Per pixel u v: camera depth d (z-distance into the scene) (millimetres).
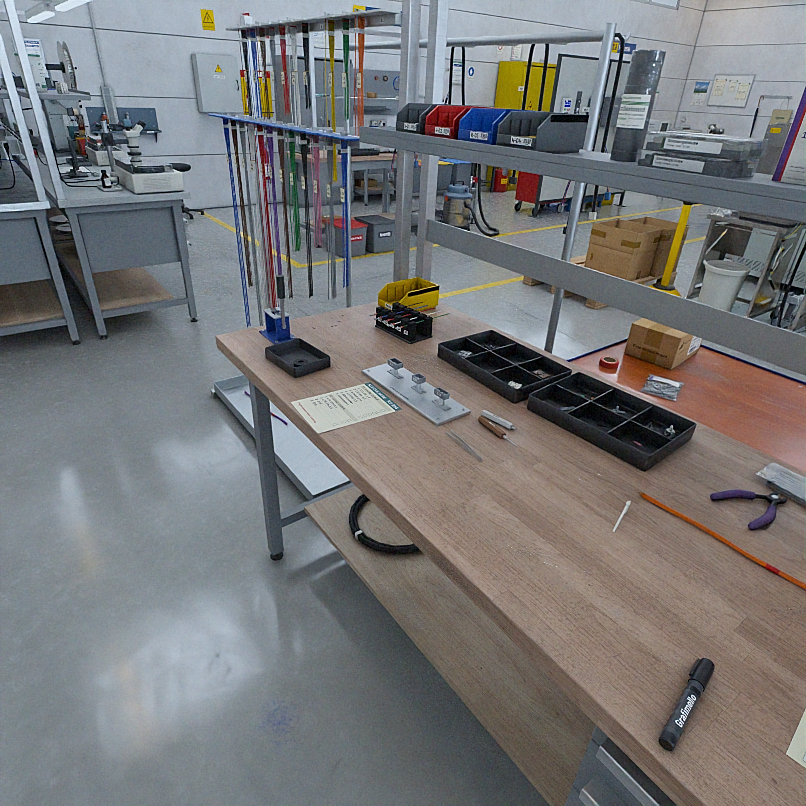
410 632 1507
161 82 6311
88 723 1453
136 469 2395
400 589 1634
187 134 6701
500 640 1497
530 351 1455
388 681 1590
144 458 2466
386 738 1451
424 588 1641
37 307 3453
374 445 1104
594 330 4034
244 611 1779
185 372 3198
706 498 1001
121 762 1374
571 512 952
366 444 1106
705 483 1040
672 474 1060
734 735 628
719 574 841
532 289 4816
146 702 1508
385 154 5802
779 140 3637
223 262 5140
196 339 3607
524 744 1261
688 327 1163
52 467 2383
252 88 2265
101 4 5703
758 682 687
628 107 1043
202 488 2302
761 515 966
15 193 3180
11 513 2126
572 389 1343
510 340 1508
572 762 1231
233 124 2279
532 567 838
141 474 2366
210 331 3730
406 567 1710
